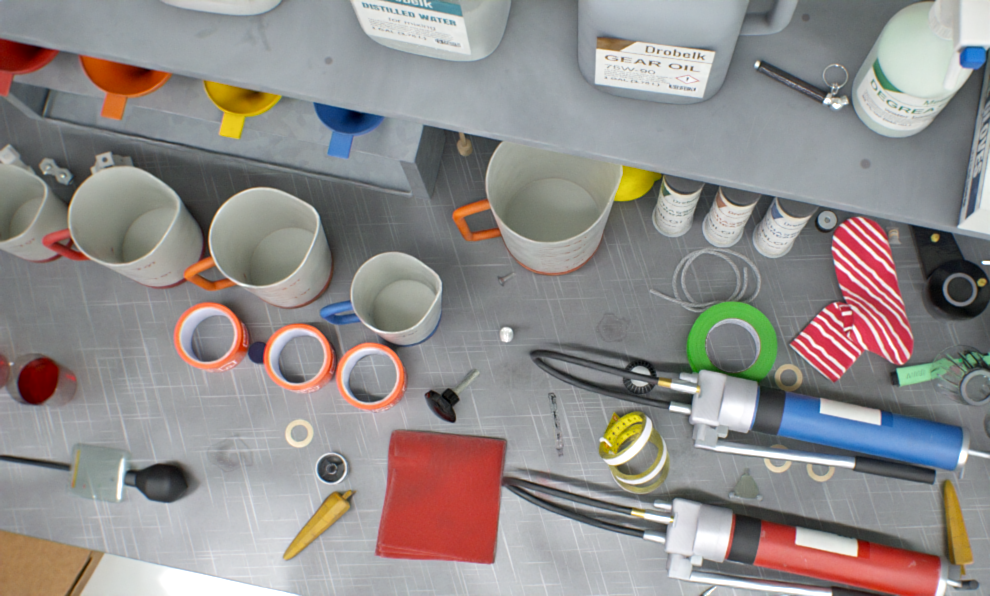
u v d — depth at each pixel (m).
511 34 1.326
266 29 1.328
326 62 1.322
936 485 1.869
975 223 1.266
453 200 1.938
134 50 1.325
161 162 1.949
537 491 1.785
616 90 1.294
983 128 1.269
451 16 1.196
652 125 1.311
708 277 1.918
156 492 1.821
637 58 1.199
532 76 1.319
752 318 1.872
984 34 1.040
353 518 1.865
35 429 1.886
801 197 1.302
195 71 1.322
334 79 1.319
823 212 1.912
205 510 1.867
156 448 1.881
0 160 1.950
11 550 2.675
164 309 1.913
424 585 1.849
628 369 1.880
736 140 1.308
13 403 1.892
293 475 1.874
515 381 1.895
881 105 1.241
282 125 1.734
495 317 1.910
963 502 1.865
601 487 1.870
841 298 1.912
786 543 1.762
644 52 1.182
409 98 1.316
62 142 1.954
